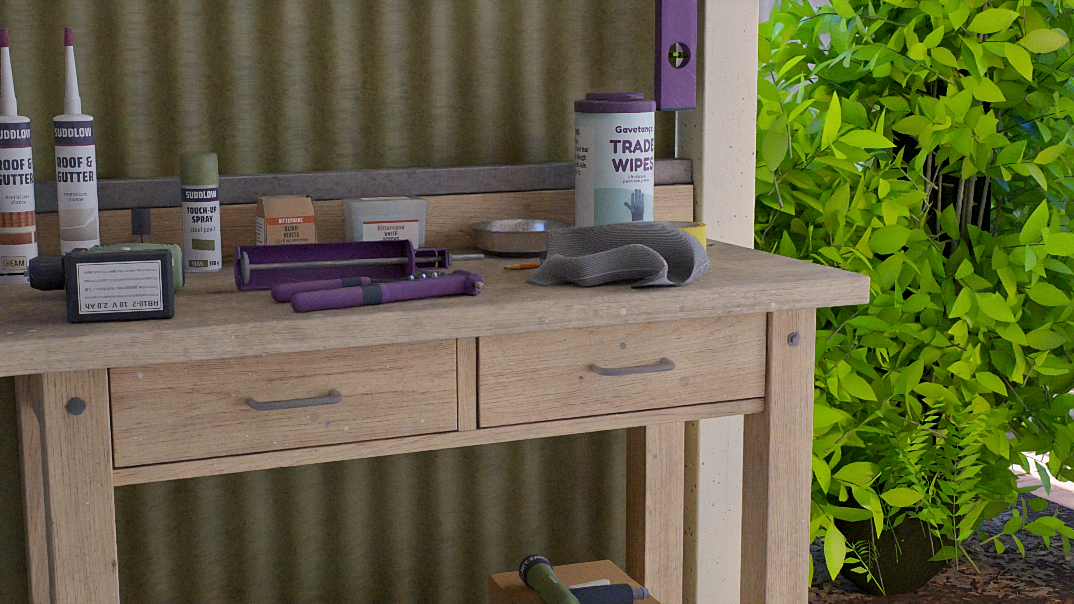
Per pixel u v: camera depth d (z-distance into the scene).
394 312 1.744
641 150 2.225
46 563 2.037
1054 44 2.946
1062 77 3.081
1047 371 3.188
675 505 2.418
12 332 1.626
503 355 1.869
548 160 2.400
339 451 1.808
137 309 1.687
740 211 2.452
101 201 2.081
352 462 2.337
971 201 3.186
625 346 1.935
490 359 1.863
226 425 1.744
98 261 1.669
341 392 1.793
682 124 2.462
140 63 2.125
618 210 2.227
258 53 2.192
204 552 2.264
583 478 2.515
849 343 2.998
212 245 2.045
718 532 2.533
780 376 2.027
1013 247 3.145
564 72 2.374
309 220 2.106
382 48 2.250
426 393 1.836
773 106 2.905
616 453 2.520
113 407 1.690
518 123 2.358
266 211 2.079
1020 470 4.231
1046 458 4.351
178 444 1.725
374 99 2.262
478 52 2.311
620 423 1.955
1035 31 2.935
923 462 3.157
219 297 1.846
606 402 1.937
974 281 3.139
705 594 2.542
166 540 2.250
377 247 1.964
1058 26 3.152
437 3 2.275
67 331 1.631
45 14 2.066
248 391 1.748
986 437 3.161
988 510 3.399
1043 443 3.301
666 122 2.471
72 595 1.696
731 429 2.511
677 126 2.478
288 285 1.801
